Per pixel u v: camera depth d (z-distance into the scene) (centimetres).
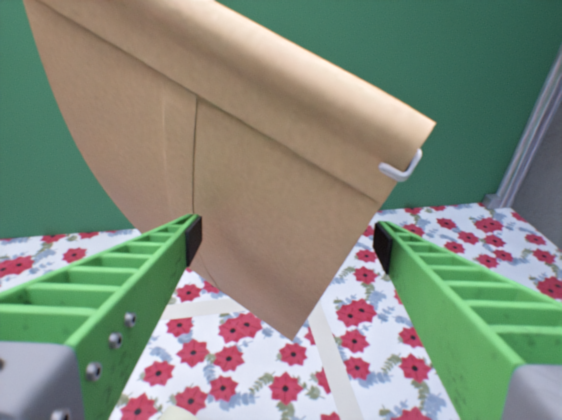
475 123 80.5
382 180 8.3
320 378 54.4
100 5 9.7
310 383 53.7
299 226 11.1
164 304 9.6
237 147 10.4
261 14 61.3
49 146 66.7
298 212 10.7
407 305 9.8
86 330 5.8
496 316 7.2
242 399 51.4
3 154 66.0
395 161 7.7
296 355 57.2
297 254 12.1
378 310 64.9
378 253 12.5
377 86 71.8
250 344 58.3
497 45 71.7
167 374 53.8
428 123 7.0
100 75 11.8
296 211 10.7
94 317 6.2
